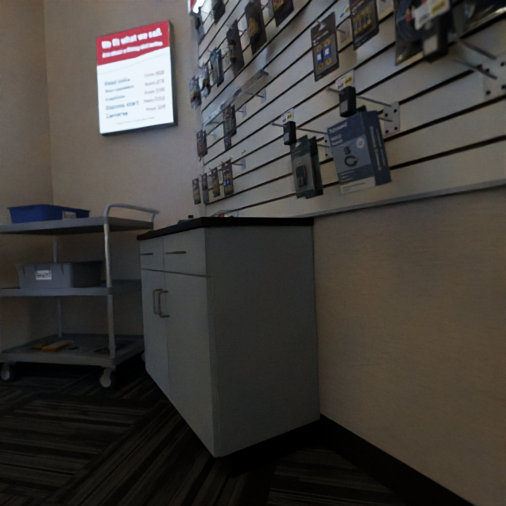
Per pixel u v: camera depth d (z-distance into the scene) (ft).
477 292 2.297
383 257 2.951
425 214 2.597
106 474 3.388
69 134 7.495
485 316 2.260
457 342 2.429
